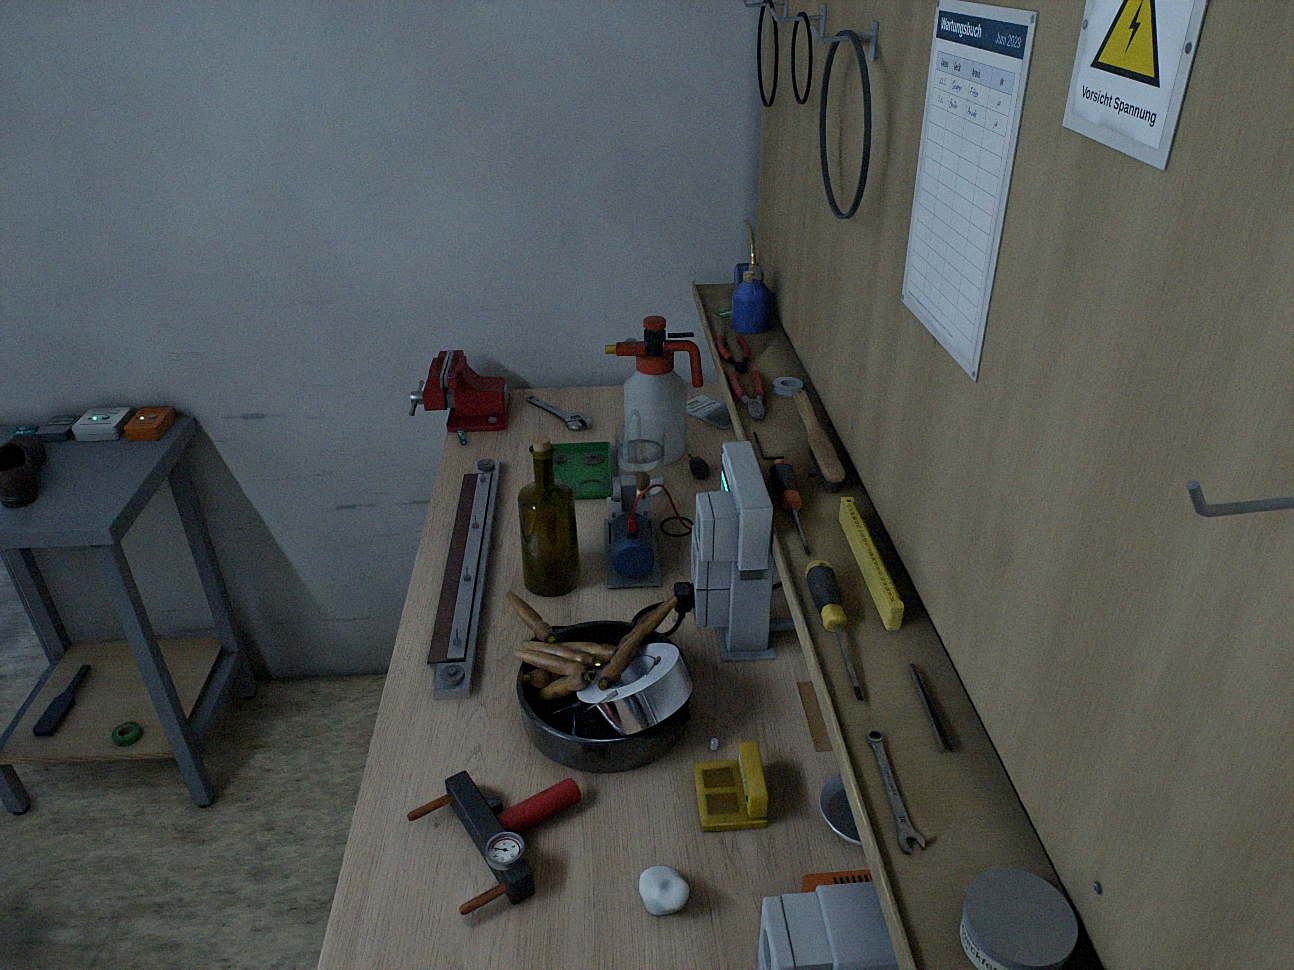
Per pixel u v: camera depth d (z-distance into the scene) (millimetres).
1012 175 778
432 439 2258
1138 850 628
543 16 1794
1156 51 564
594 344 2159
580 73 1853
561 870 1065
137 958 1896
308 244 1991
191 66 1792
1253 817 510
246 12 1751
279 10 1753
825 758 1205
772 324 1852
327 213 1960
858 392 1275
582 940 990
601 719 1166
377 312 2082
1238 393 511
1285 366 474
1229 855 532
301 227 1971
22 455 1993
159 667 2007
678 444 1847
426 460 2286
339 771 2331
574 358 2174
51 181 1882
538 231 2013
